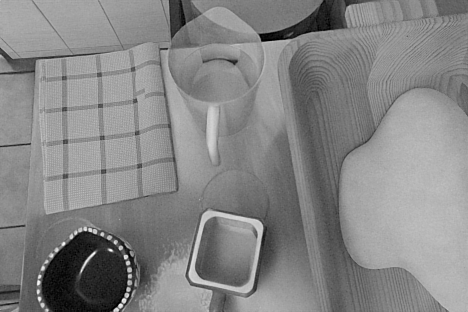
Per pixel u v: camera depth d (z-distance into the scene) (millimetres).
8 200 1440
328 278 418
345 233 488
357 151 496
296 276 513
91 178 548
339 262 498
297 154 452
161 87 581
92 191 542
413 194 445
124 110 578
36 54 1587
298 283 511
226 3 802
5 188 1453
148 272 517
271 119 577
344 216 487
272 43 614
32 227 535
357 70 544
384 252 465
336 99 566
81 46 1559
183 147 566
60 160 554
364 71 547
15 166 1476
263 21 796
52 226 535
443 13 766
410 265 458
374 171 472
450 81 568
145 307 504
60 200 538
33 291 512
